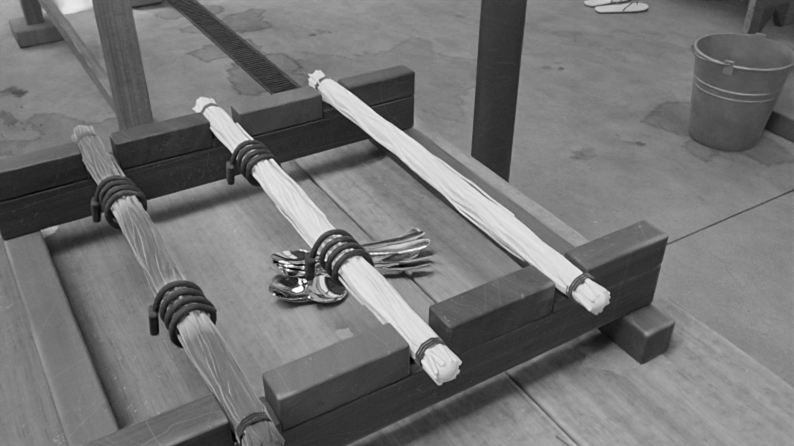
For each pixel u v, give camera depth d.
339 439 0.452
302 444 0.437
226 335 0.583
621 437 0.505
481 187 0.705
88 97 2.699
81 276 0.642
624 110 2.637
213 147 0.692
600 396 0.535
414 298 0.621
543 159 2.351
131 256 0.666
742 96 2.274
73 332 0.541
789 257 1.943
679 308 0.613
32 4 3.067
